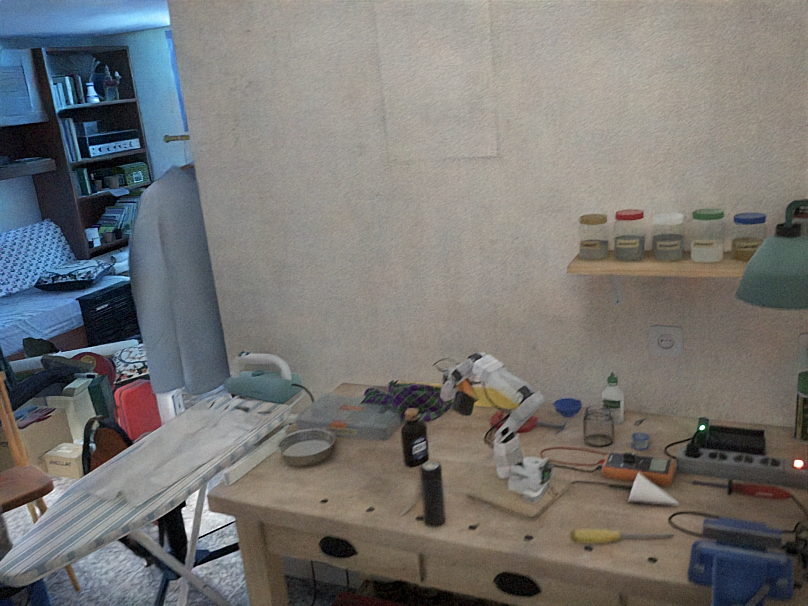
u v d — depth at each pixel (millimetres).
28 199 5884
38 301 5232
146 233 2316
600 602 1512
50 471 3869
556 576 1469
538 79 1880
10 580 1618
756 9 1642
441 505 1594
